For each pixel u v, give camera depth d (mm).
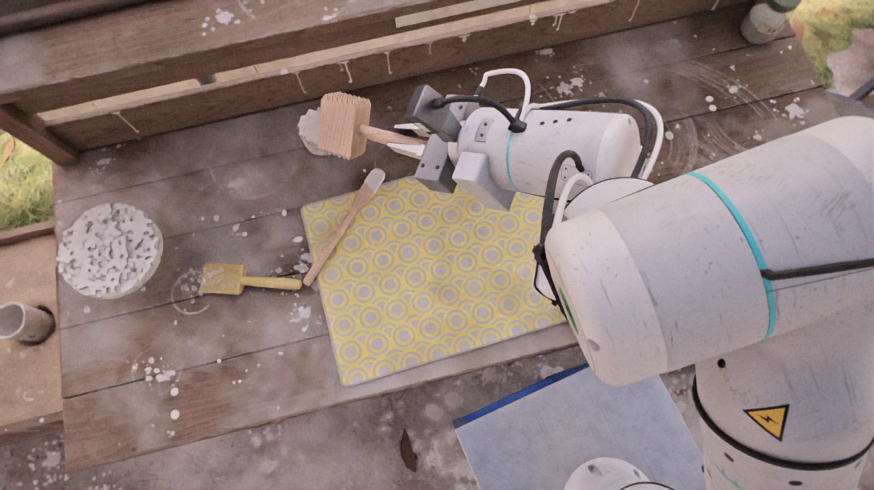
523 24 1065
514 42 1112
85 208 1071
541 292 664
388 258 1023
